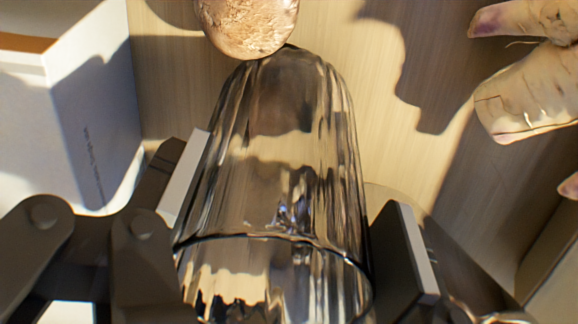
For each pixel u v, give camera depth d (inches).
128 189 7.59
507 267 10.29
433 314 3.30
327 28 7.11
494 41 7.16
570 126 8.02
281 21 5.60
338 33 7.15
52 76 4.85
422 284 3.66
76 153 5.55
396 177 8.66
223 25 5.63
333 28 7.11
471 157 8.39
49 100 4.90
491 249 9.88
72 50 5.30
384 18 7.00
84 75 5.68
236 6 5.48
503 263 10.19
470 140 8.18
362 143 8.24
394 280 4.03
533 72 5.91
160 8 7.01
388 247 4.46
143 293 2.45
